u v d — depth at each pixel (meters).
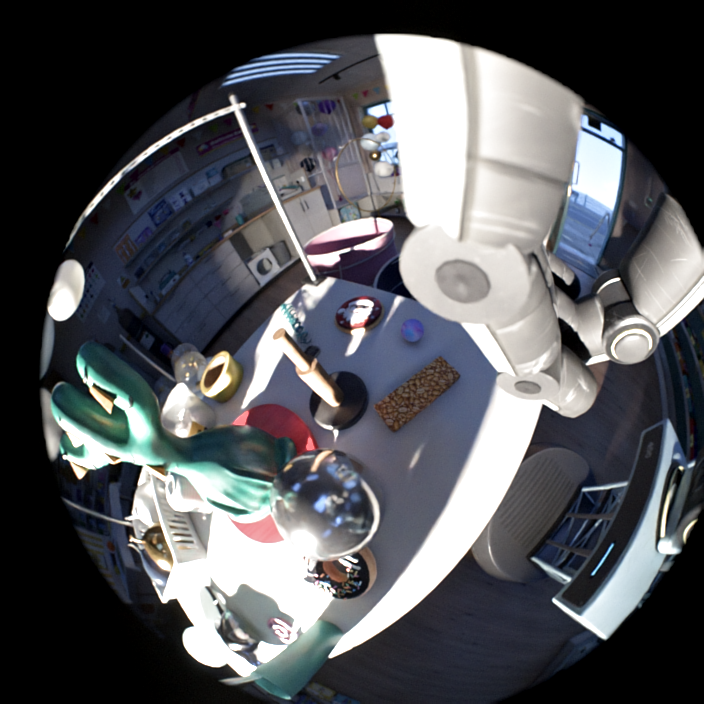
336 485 0.133
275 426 0.266
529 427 0.211
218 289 1.568
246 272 1.753
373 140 0.772
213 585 0.130
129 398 0.059
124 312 0.733
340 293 0.416
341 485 0.135
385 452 0.236
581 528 0.319
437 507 0.192
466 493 0.193
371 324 0.335
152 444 0.082
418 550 0.169
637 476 0.098
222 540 0.188
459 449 0.220
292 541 0.112
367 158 2.175
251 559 0.173
